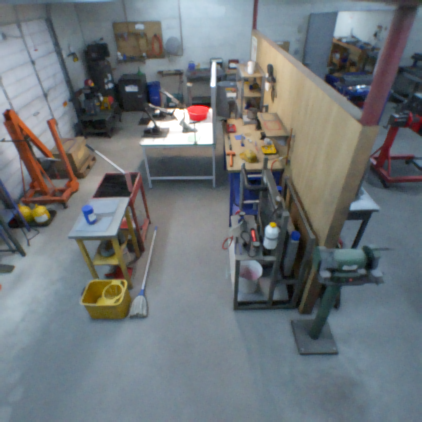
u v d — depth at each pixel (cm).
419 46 705.1
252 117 416.1
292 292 292.4
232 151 351.5
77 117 633.3
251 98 510.7
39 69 495.5
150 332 262.3
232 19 664.7
